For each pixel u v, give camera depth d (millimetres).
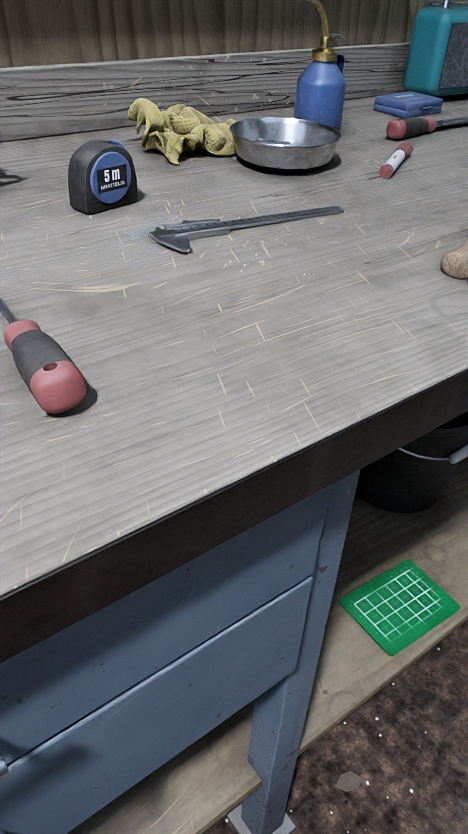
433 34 1162
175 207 716
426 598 1143
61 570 311
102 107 949
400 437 461
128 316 513
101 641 421
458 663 1279
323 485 428
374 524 1285
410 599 1140
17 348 419
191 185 780
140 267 587
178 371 453
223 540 387
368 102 1222
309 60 1130
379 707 1198
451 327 523
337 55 980
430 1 1276
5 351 463
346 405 429
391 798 1072
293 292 561
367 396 439
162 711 527
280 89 1124
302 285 573
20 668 384
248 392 436
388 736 1155
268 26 1086
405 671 1260
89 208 678
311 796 1069
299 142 912
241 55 1044
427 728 1171
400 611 1118
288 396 434
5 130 883
